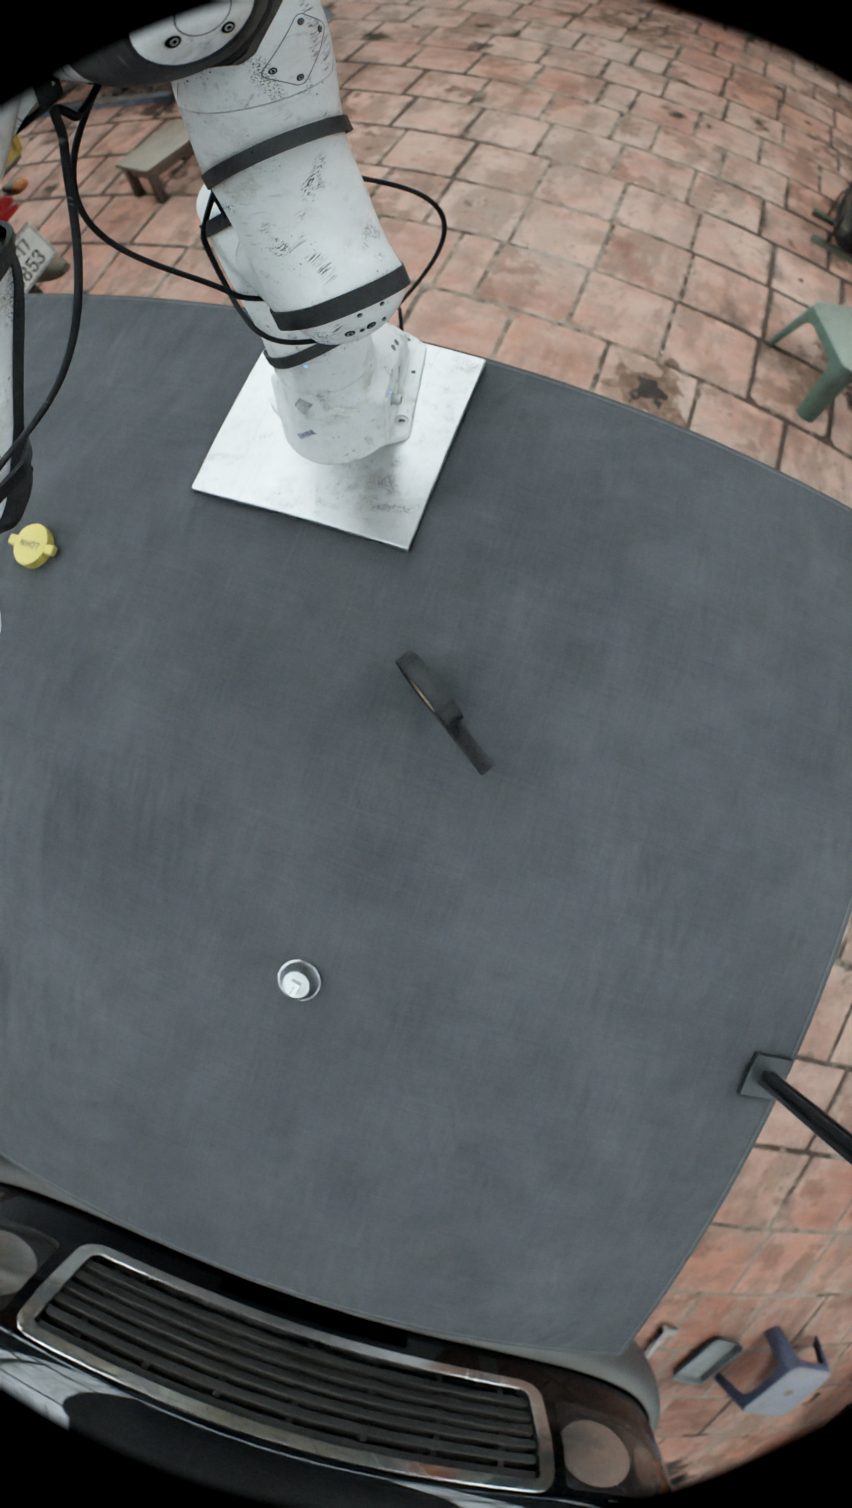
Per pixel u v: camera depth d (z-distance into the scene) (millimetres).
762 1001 770
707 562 807
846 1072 1541
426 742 790
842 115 1820
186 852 780
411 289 740
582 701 794
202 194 444
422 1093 762
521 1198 751
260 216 376
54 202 1737
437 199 1718
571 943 775
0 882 775
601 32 1835
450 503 810
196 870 779
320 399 670
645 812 786
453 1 1855
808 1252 1493
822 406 1581
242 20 168
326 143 334
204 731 790
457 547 806
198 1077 761
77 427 819
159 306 834
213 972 771
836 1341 1454
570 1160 755
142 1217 743
